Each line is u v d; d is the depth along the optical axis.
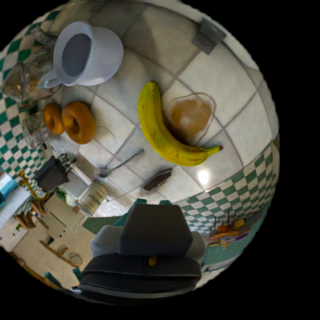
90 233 1.657
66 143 0.336
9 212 0.452
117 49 0.087
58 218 1.072
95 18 0.084
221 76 0.077
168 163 0.192
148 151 0.200
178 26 0.061
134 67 0.128
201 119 0.124
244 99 0.069
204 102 0.110
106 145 0.244
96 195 0.314
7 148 0.276
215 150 0.125
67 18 0.082
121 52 0.095
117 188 0.329
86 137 0.211
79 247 1.364
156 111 0.130
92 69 0.093
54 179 0.288
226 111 0.097
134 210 0.055
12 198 0.554
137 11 0.061
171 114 0.144
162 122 0.138
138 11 0.061
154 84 0.119
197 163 0.139
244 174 0.714
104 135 0.230
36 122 0.273
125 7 0.058
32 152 0.474
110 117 0.198
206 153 0.131
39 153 0.546
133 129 0.190
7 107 0.191
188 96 0.118
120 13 0.070
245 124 0.084
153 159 0.204
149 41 0.095
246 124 0.083
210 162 0.147
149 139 0.152
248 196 0.735
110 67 0.101
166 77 0.118
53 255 0.980
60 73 0.104
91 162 0.317
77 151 0.324
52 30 0.110
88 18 0.085
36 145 0.311
